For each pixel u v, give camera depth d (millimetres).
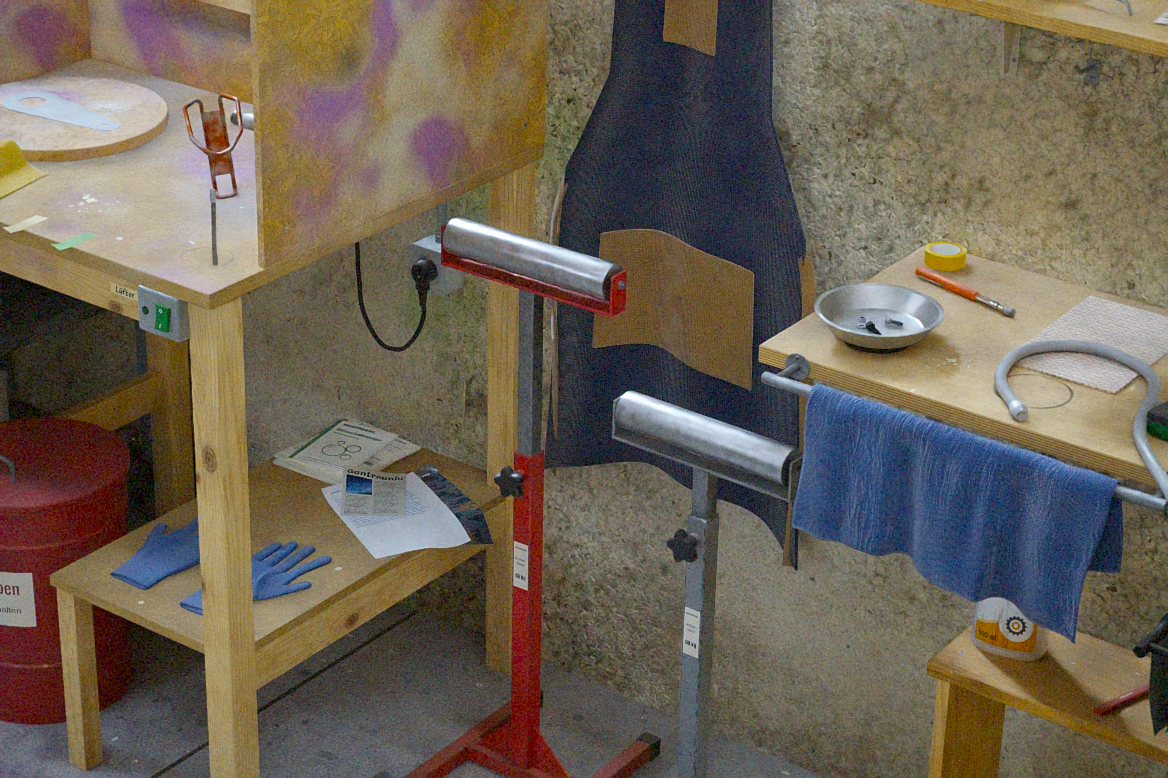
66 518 3720
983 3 3017
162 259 3275
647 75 3497
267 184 3214
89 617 3664
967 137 3271
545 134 3681
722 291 3529
